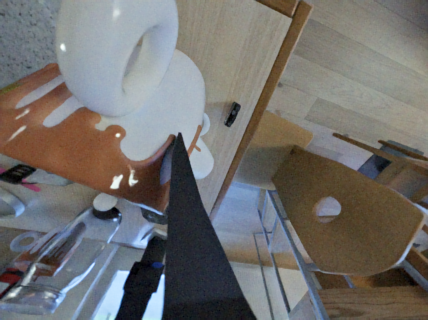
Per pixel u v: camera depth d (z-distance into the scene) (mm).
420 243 1965
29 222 385
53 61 153
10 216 353
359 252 343
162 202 64
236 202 1456
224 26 177
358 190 369
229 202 1455
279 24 177
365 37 761
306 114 979
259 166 656
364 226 345
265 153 618
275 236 945
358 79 868
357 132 1057
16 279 1255
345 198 392
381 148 1123
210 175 305
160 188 60
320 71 843
